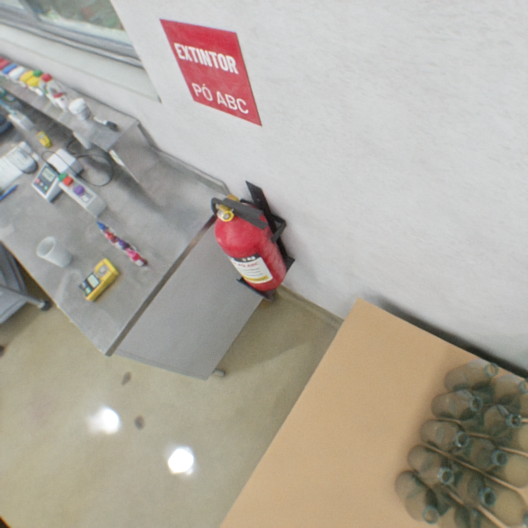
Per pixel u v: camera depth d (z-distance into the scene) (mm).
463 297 787
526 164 405
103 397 1505
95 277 891
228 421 1463
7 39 1139
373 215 712
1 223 1049
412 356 936
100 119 1001
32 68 1274
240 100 626
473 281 704
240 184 968
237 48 513
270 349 1657
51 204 1087
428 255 720
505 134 390
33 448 1363
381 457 790
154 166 1158
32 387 1520
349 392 889
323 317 1739
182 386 1551
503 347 900
